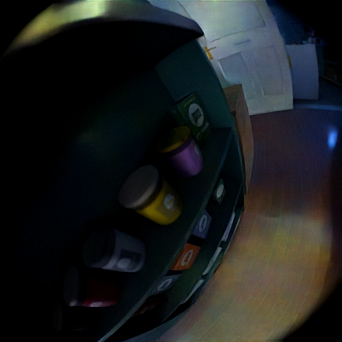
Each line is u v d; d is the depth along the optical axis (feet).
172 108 0.696
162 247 0.507
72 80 0.222
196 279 0.834
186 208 0.604
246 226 1.822
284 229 1.275
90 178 0.562
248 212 1.982
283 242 1.144
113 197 0.672
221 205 1.307
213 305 1.019
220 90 0.659
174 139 0.611
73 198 0.492
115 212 0.685
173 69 0.680
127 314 0.261
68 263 0.412
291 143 2.114
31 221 0.289
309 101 2.114
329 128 1.169
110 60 0.279
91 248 0.365
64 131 0.424
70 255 0.437
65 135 0.432
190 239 1.220
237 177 1.359
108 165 0.635
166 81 0.809
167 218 0.549
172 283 0.840
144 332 0.341
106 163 0.625
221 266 1.552
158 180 0.486
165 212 0.519
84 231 0.530
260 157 2.602
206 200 0.600
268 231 1.473
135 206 0.438
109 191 0.651
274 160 2.260
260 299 0.693
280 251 1.081
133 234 0.665
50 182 0.394
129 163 0.735
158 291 0.701
